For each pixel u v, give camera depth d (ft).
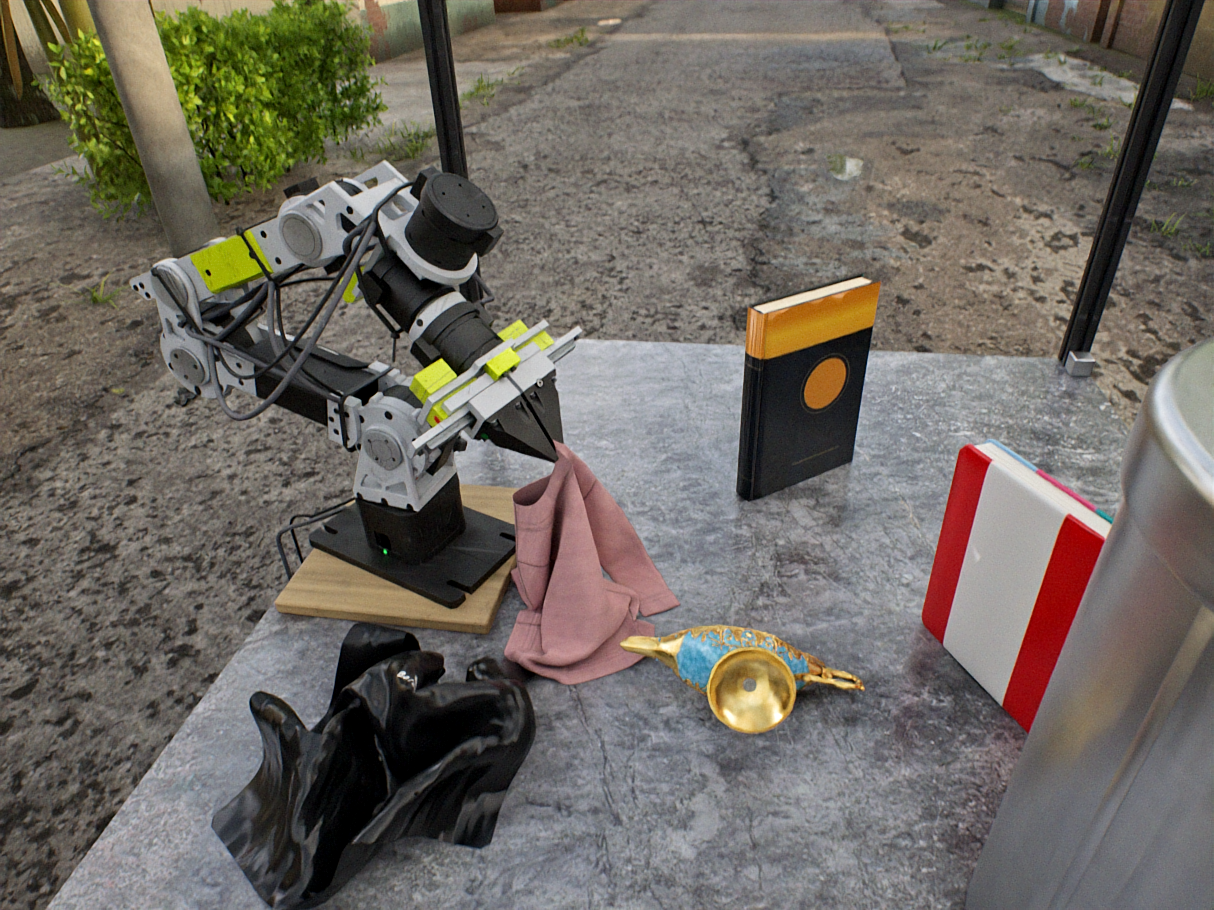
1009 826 1.486
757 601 2.582
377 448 2.453
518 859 1.887
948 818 1.931
